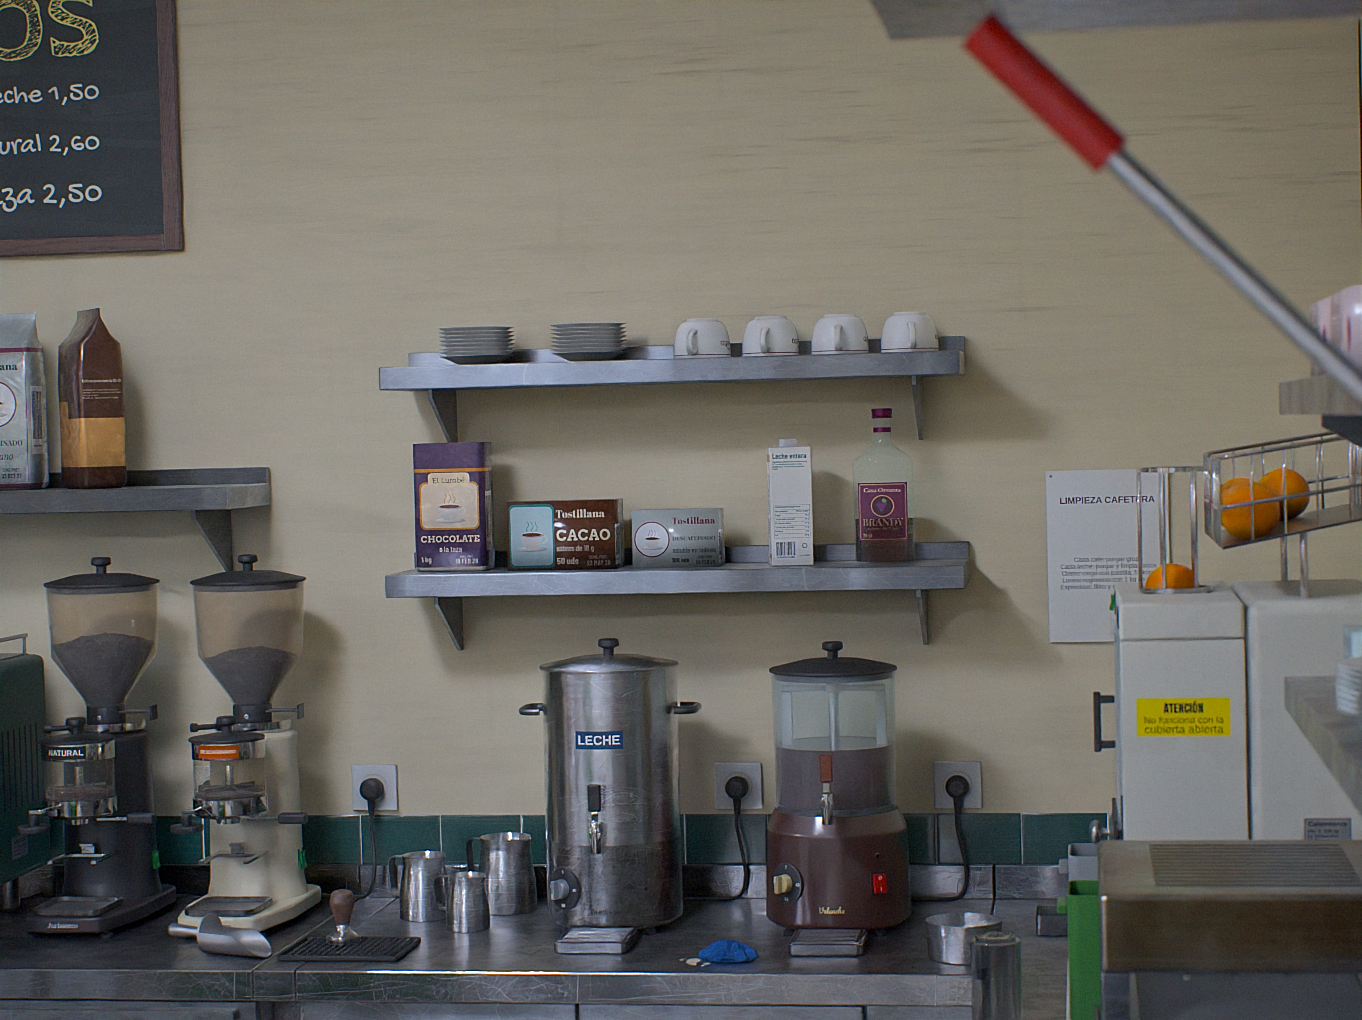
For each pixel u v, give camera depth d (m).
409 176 4.737
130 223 4.799
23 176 4.827
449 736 4.765
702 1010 4.070
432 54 4.722
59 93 4.811
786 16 4.623
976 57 1.592
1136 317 4.551
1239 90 4.510
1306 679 3.164
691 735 4.697
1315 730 2.780
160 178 4.788
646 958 4.168
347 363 4.767
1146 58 4.532
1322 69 4.488
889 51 4.598
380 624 4.776
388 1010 4.147
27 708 4.699
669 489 4.686
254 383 4.795
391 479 4.763
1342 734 2.621
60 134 4.813
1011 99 4.570
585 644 4.720
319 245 4.767
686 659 4.693
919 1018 4.022
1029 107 1.589
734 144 4.646
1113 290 4.555
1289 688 3.123
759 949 4.216
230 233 4.792
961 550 4.590
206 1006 4.192
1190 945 2.779
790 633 4.663
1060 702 4.596
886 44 4.599
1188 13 1.880
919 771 4.638
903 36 2.011
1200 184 4.526
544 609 4.729
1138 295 4.549
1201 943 2.777
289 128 4.767
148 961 4.247
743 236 4.649
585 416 4.705
